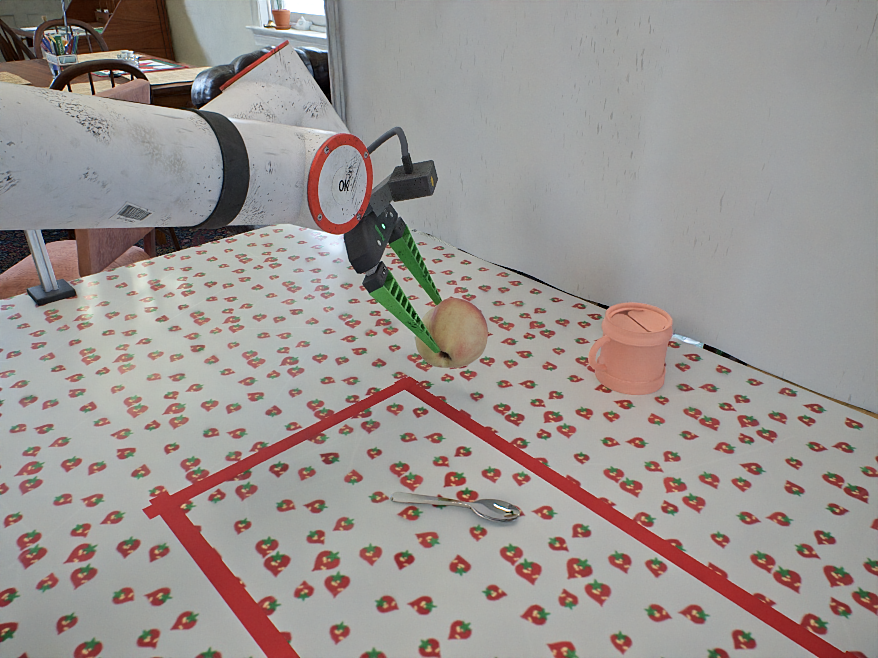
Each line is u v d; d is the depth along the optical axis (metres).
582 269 1.118
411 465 0.773
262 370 0.948
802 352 0.893
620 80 0.956
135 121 0.392
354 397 0.890
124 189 0.385
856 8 0.724
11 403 0.882
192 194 0.428
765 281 0.900
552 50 1.023
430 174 0.674
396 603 0.611
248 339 1.024
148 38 5.138
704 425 0.835
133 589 0.625
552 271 1.170
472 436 0.818
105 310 1.108
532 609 0.604
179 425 0.840
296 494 0.733
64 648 0.573
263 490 0.738
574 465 0.772
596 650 0.569
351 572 0.641
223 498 0.728
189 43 5.123
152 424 0.842
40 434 0.825
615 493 0.732
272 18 4.336
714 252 0.944
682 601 0.611
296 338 1.026
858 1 0.721
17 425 0.841
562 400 0.883
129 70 2.706
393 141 1.368
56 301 1.137
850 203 0.792
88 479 0.755
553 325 1.057
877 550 0.662
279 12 4.081
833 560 0.651
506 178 1.175
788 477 0.753
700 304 0.988
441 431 0.827
